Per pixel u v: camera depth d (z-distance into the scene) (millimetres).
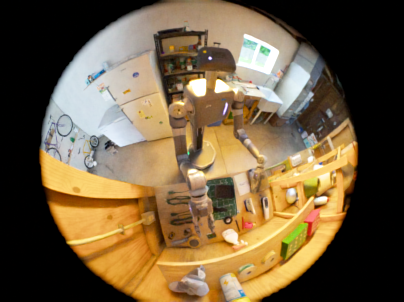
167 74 947
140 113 1112
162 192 715
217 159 1742
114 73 445
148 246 383
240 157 1764
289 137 2043
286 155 1804
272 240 181
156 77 779
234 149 1827
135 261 192
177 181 1576
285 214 484
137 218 436
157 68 786
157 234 577
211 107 494
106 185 259
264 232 454
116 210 295
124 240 236
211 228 323
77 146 1105
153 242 421
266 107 1472
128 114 1044
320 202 223
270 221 570
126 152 1763
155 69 714
